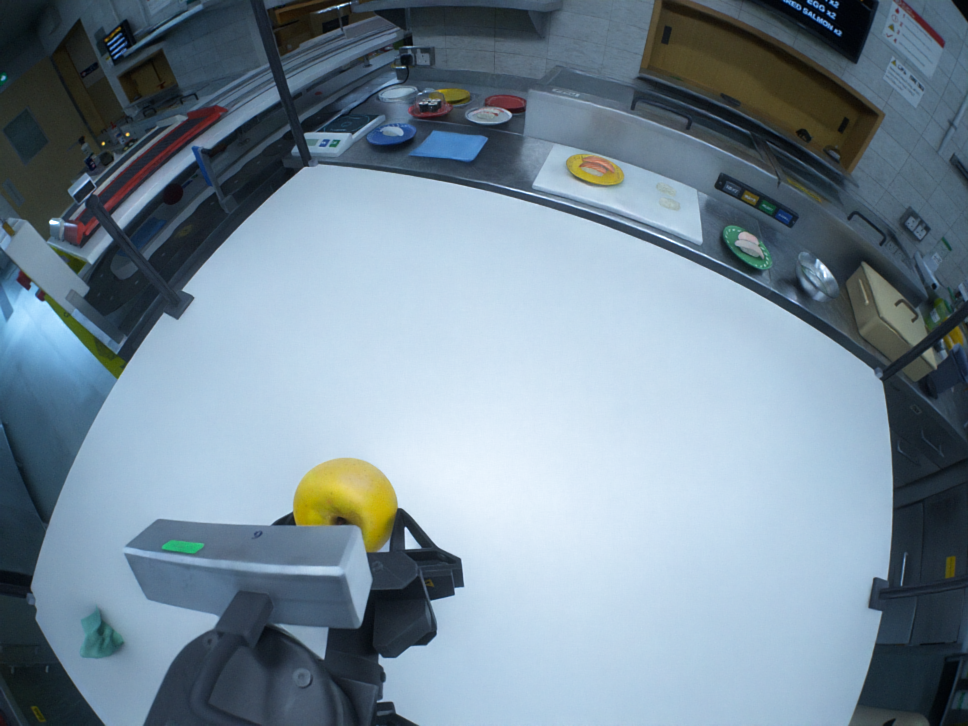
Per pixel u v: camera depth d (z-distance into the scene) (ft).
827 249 2.177
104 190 2.016
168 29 2.702
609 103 2.373
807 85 1.827
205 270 2.147
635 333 1.784
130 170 2.108
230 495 1.478
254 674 0.254
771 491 1.381
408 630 0.523
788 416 1.542
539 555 1.353
